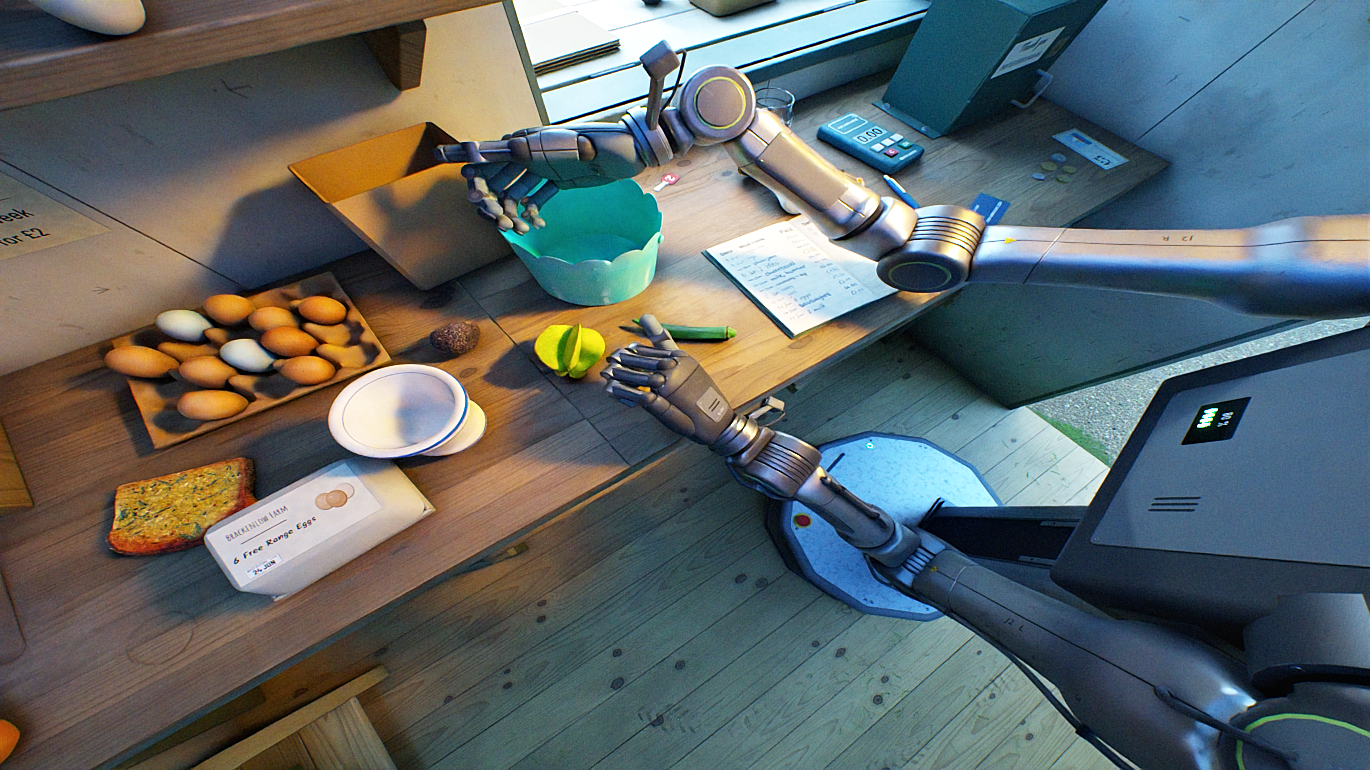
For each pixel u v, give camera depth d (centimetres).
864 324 60.4
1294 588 25.9
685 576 124.0
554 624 117.1
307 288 56.9
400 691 109.0
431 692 109.3
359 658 111.6
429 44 44.8
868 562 60.2
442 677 110.7
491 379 53.8
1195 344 97.3
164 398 49.9
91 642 40.1
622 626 117.7
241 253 53.1
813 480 49.0
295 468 47.9
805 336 59.0
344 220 44.5
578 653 114.5
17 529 43.9
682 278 62.2
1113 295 102.8
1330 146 66.2
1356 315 38.8
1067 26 67.8
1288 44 62.8
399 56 36.1
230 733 101.9
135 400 50.3
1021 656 38.9
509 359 55.1
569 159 41.0
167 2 25.5
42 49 23.0
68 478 46.2
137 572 42.8
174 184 43.8
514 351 55.7
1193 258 41.2
